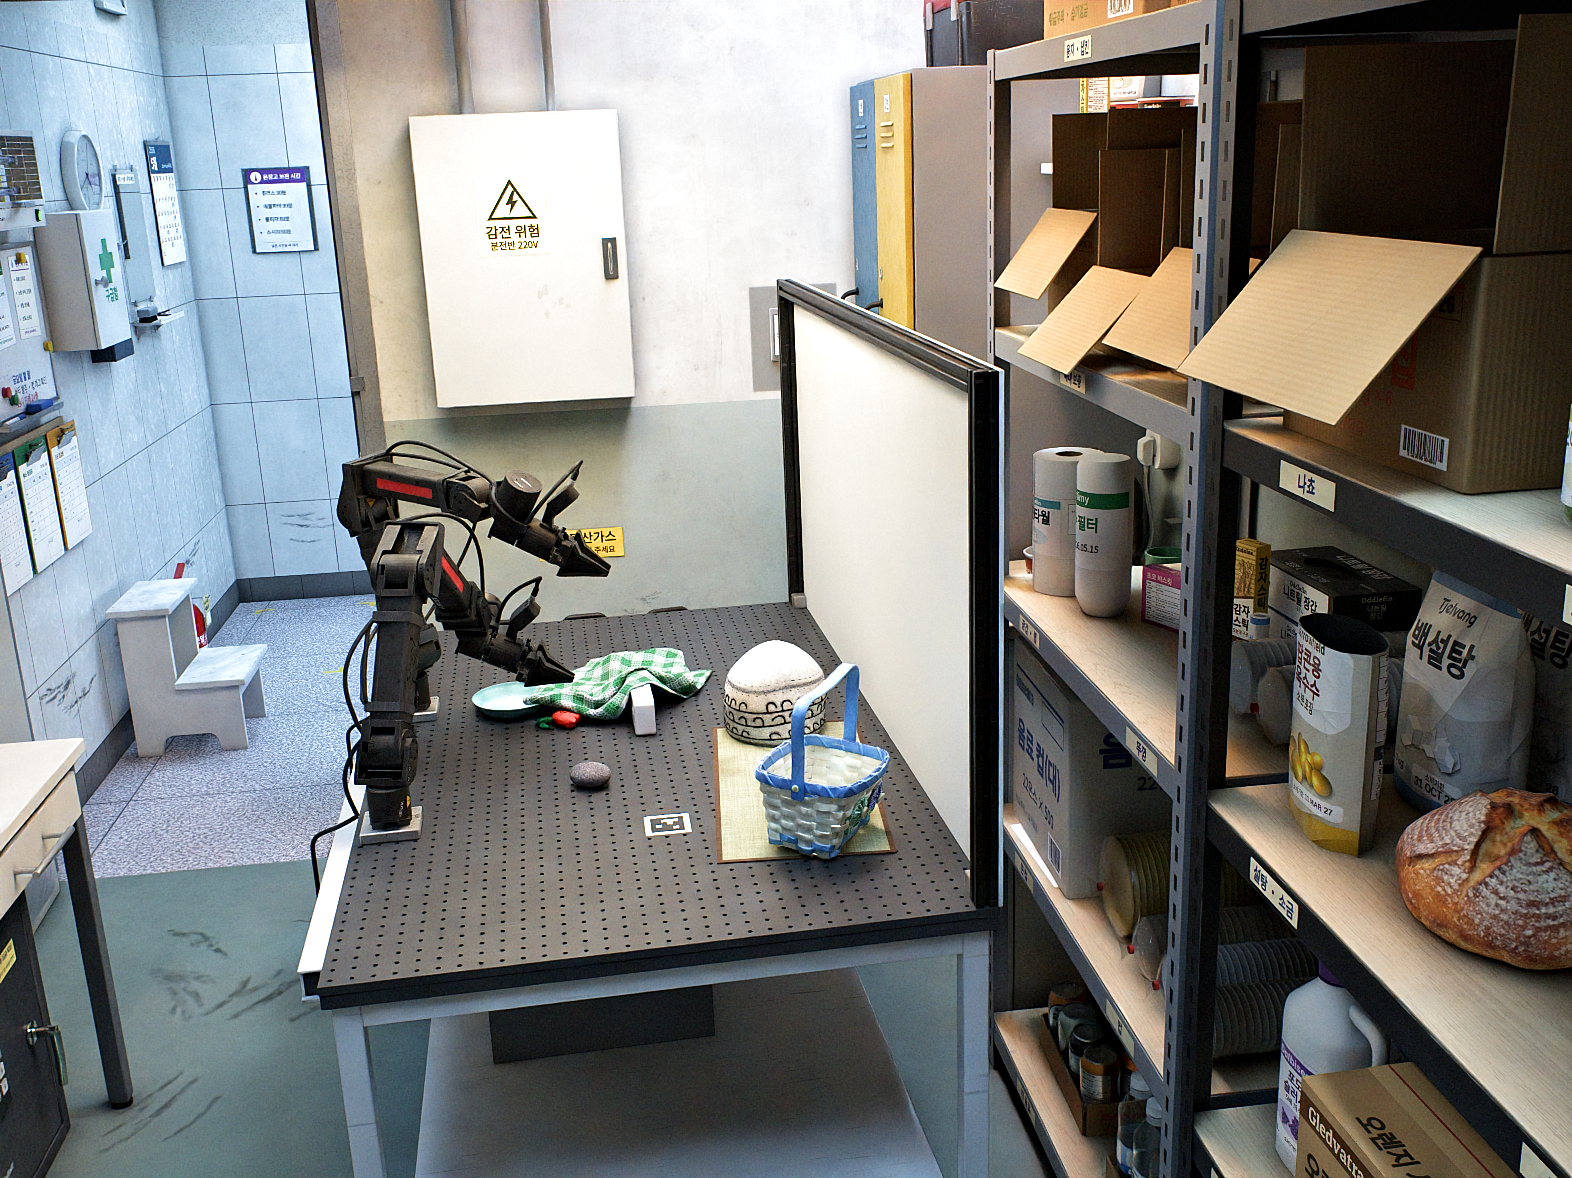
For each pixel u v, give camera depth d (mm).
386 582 2256
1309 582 2042
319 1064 2930
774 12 3342
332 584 6097
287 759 4447
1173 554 2780
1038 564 2485
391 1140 2693
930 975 3160
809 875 2050
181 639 4695
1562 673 1570
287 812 4081
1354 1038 1619
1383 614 1995
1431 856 1389
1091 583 2330
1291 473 1424
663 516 3618
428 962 1864
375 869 2116
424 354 3444
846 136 3433
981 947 1969
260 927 3468
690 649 3000
